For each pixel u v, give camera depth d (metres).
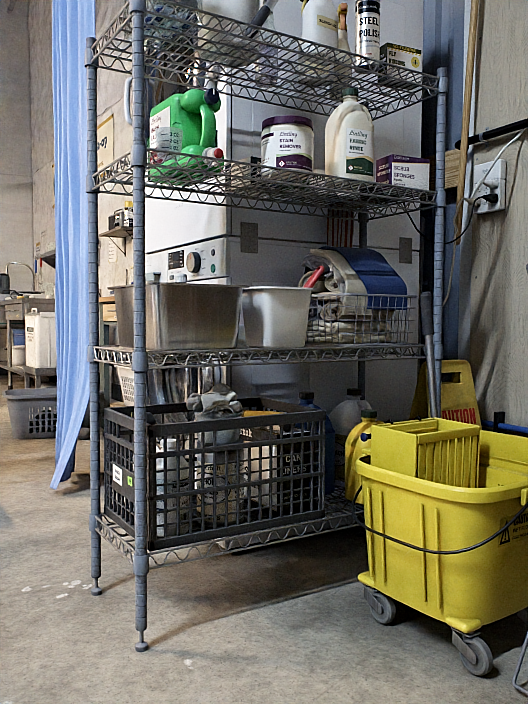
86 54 1.598
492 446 1.584
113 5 5.377
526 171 2.064
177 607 1.603
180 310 1.437
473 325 2.260
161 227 2.314
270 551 1.993
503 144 2.137
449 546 1.315
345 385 2.156
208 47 1.591
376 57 1.701
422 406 2.080
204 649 1.399
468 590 1.312
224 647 1.408
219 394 1.533
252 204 1.939
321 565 1.881
